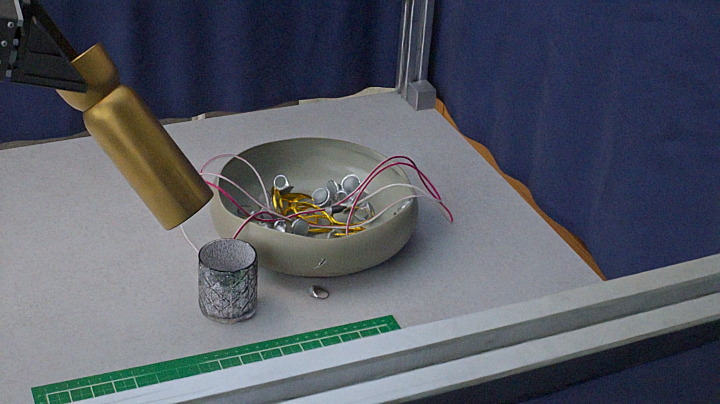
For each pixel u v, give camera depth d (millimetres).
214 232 1572
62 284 1452
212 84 1835
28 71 1142
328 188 1638
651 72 1364
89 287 1450
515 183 2427
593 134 1532
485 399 446
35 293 1432
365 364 445
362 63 1924
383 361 448
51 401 1265
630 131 1425
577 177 1584
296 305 1446
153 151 1203
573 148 1574
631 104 1414
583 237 1604
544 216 2335
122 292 1446
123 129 1191
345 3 1836
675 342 478
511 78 1686
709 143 1303
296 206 1586
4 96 1699
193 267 1501
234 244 1424
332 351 448
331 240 1434
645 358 475
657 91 1360
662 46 1336
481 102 1794
